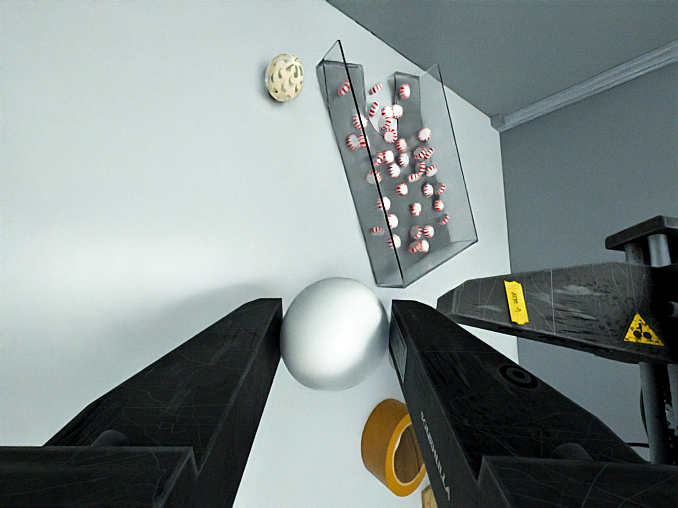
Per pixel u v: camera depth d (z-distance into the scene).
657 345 0.087
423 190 0.505
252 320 0.095
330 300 0.097
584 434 0.053
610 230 0.581
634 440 0.548
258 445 0.289
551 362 0.663
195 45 0.282
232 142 0.298
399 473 0.374
